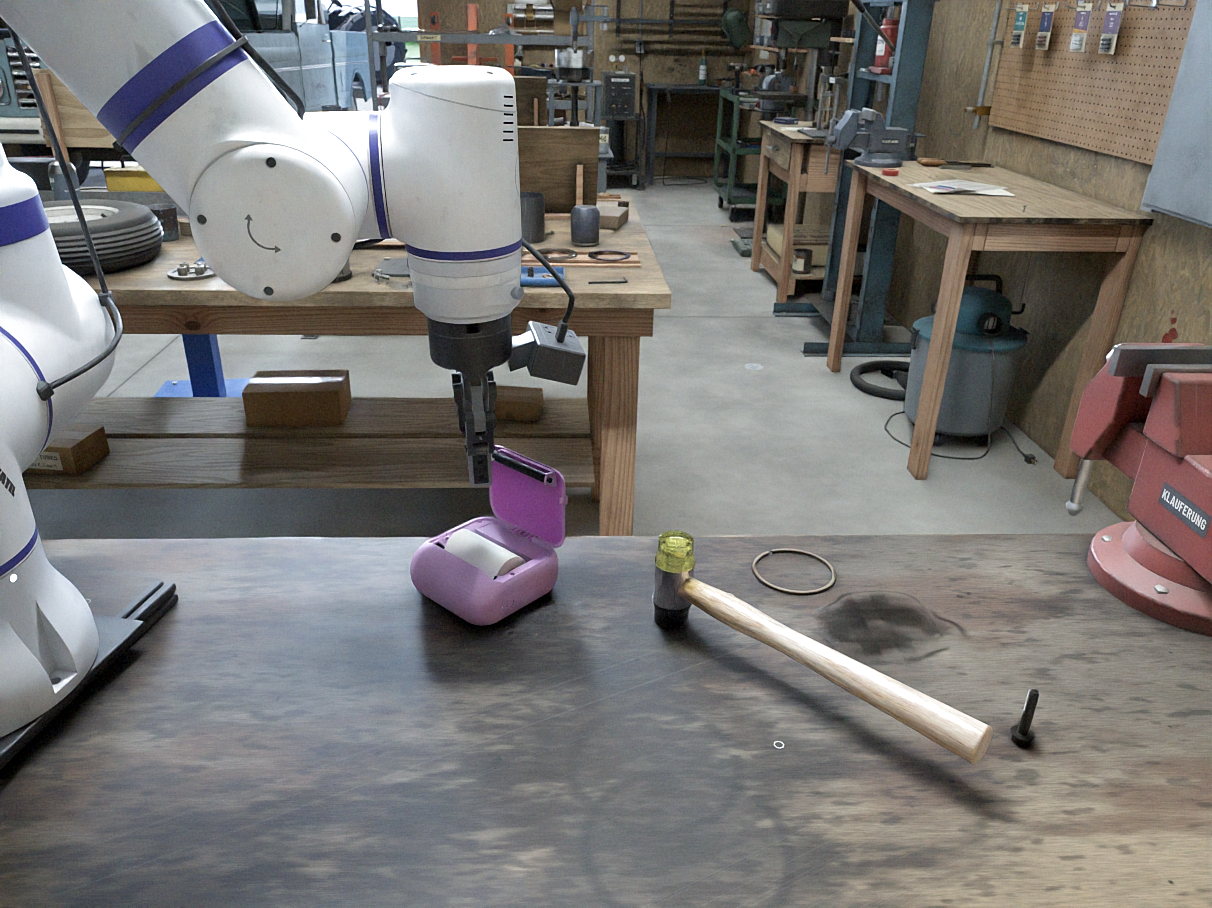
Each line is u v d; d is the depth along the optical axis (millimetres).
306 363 4101
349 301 2040
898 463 3288
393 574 898
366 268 2212
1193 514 838
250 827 616
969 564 936
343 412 2967
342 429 2927
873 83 4415
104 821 619
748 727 713
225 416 3002
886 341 4551
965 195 3094
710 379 4020
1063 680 772
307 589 872
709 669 776
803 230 5516
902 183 3301
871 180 3715
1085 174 3138
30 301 725
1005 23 3692
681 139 9067
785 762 680
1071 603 876
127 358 4114
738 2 8555
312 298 2033
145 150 561
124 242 2104
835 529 2851
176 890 571
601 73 8368
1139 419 968
